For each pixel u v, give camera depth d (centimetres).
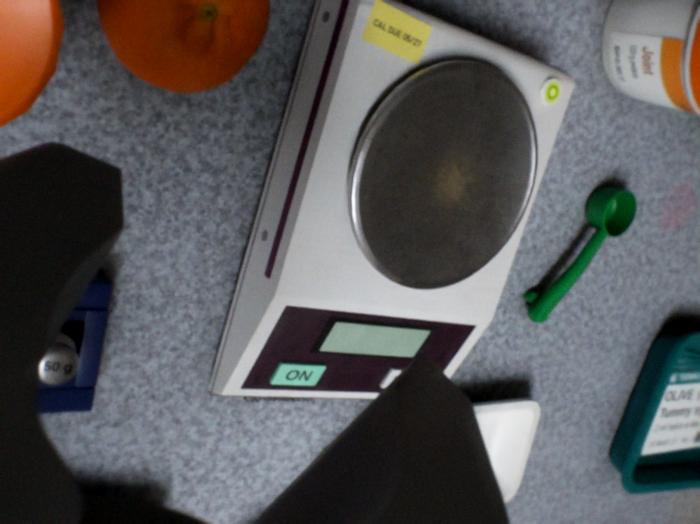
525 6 41.4
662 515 68.7
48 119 30.5
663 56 41.6
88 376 32.9
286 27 34.5
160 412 37.7
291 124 34.4
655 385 57.3
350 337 37.5
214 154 34.7
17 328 8.7
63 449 35.6
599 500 62.2
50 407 32.4
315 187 32.9
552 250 49.1
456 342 41.6
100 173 13.2
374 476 12.1
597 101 46.8
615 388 58.1
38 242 10.2
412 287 36.3
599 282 52.8
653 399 56.6
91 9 30.0
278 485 43.3
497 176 37.0
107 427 36.4
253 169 36.0
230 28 28.0
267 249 34.7
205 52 27.9
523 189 38.2
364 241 33.9
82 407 33.2
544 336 51.5
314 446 43.8
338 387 39.9
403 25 32.5
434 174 34.9
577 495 60.2
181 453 39.1
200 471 40.1
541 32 42.6
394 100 32.3
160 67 27.9
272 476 42.9
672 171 53.0
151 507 9.7
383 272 35.1
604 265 52.4
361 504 11.8
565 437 56.7
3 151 30.0
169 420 38.1
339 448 14.0
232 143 35.0
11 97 19.9
